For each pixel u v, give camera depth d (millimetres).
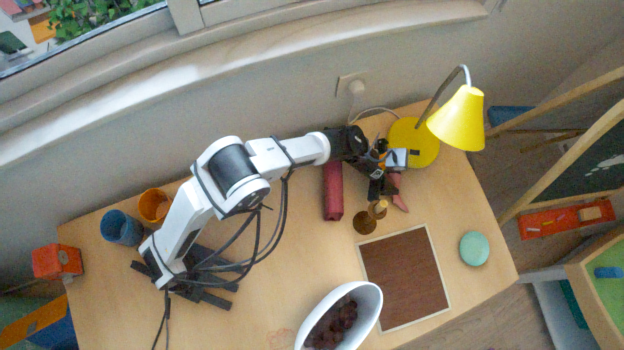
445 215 784
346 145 593
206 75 506
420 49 688
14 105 455
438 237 766
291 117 785
